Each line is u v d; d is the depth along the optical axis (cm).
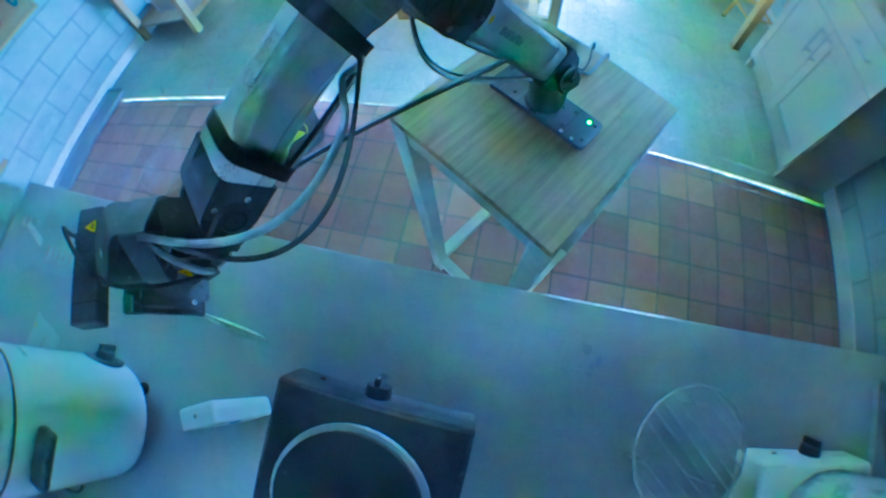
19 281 56.7
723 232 140.0
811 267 130.4
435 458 36.5
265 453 37.4
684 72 170.7
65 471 29.2
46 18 141.2
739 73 169.9
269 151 25.2
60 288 54.9
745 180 147.3
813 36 106.8
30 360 29.4
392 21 194.6
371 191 157.3
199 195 24.6
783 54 134.2
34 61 144.0
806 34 115.3
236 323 50.2
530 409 44.0
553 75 42.6
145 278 24.5
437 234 107.4
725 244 138.2
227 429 45.1
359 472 35.2
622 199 148.3
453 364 46.5
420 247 147.6
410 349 47.5
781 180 145.9
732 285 132.2
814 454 32.1
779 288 129.3
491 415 44.1
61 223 60.4
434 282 50.2
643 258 139.4
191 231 26.4
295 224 155.1
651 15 187.6
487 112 56.5
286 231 154.4
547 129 54.8
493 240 146.4
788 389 40.5
